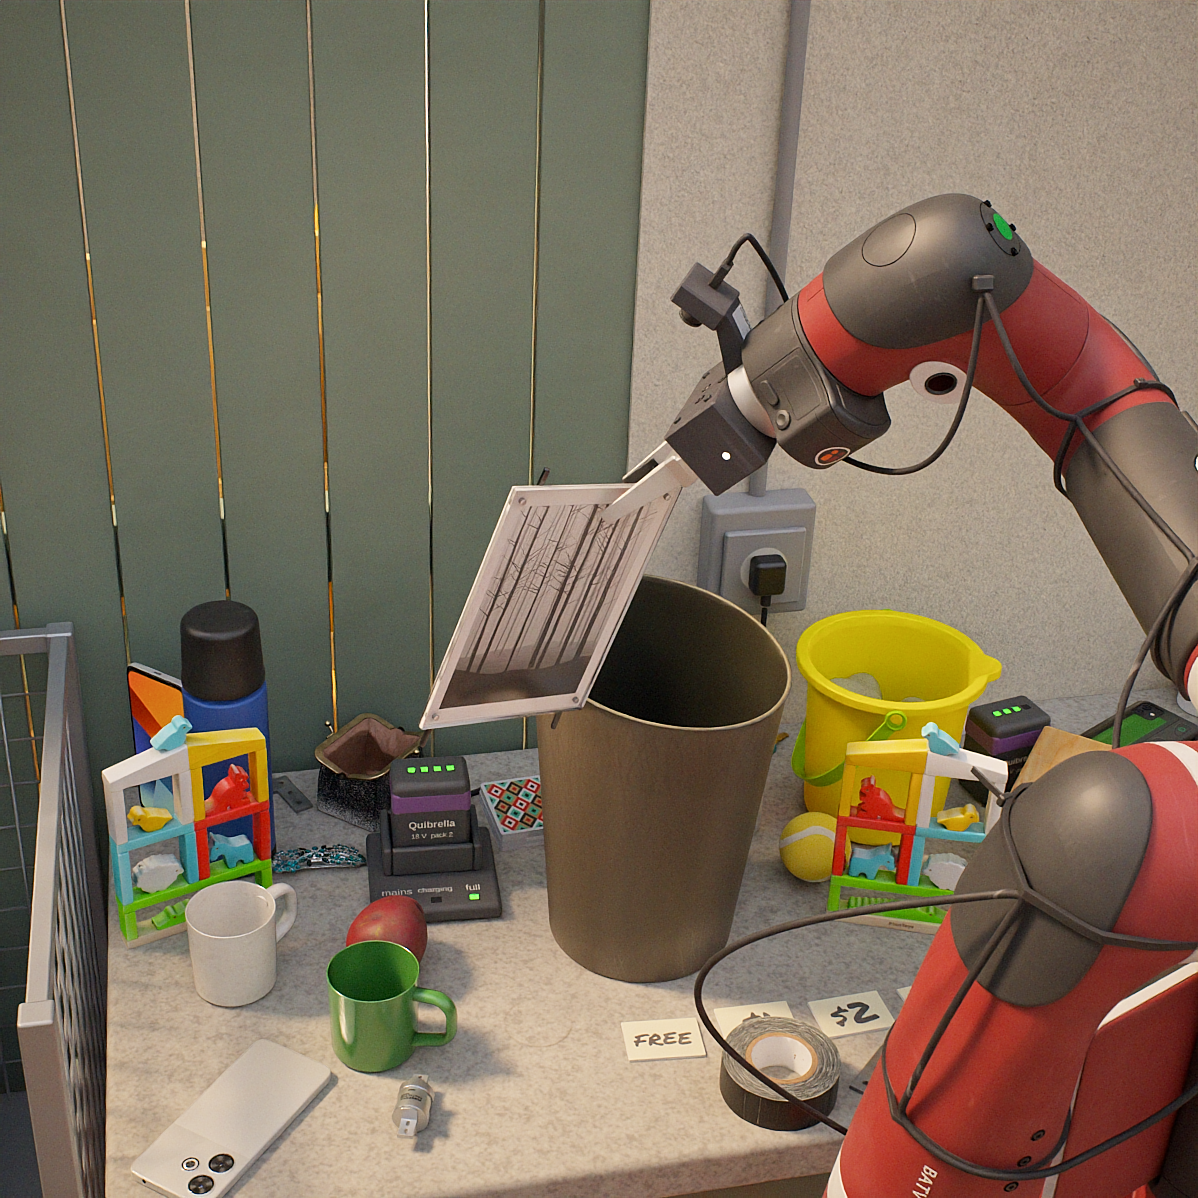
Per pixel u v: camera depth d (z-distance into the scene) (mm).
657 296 1696
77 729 1743
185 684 1609
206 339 1627
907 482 1856
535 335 1702
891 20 1617
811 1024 1552
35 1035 1240
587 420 1750
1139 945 808
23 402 1621
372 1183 1381
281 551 1749
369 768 1859
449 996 1567
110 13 1476
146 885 1588
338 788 1769
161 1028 1520
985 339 1085
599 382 1733
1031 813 837
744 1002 1574
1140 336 1834
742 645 1583
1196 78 1710
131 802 1799
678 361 1733
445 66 1560
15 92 1493
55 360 1609
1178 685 986
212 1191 1357
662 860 1497
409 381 1689
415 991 1467
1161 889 802
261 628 1785
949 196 1073
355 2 1514
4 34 1470
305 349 1656
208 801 1596
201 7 1493
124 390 1633
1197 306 1832
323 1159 1400
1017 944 834
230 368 1649
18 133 1509
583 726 1461
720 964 1617
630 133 1621
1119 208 1758
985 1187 915
